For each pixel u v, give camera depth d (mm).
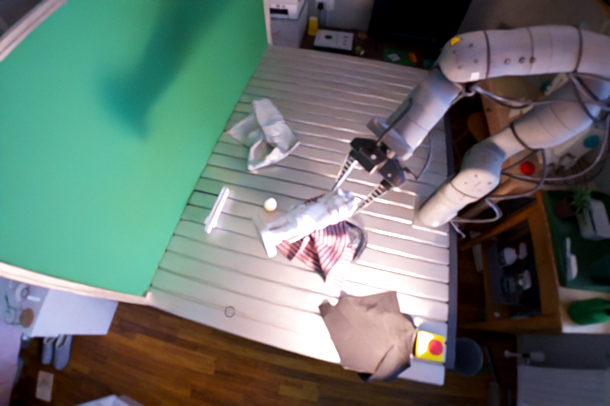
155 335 1421
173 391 1286
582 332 725
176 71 672
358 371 713
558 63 286
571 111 355
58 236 435
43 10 295
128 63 509
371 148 422
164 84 640
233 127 1048
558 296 794
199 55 756
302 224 532
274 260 797
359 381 1311
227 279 770
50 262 424
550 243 886
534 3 1408
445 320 705
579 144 892
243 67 1087
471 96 2239
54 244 428
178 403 1259
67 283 449
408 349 667
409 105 389
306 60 1252
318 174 950
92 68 429
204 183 927
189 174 866
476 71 330
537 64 300
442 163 957
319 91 1143
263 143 1003
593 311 664
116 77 489
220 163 967
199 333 1430
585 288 762
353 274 773
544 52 285
